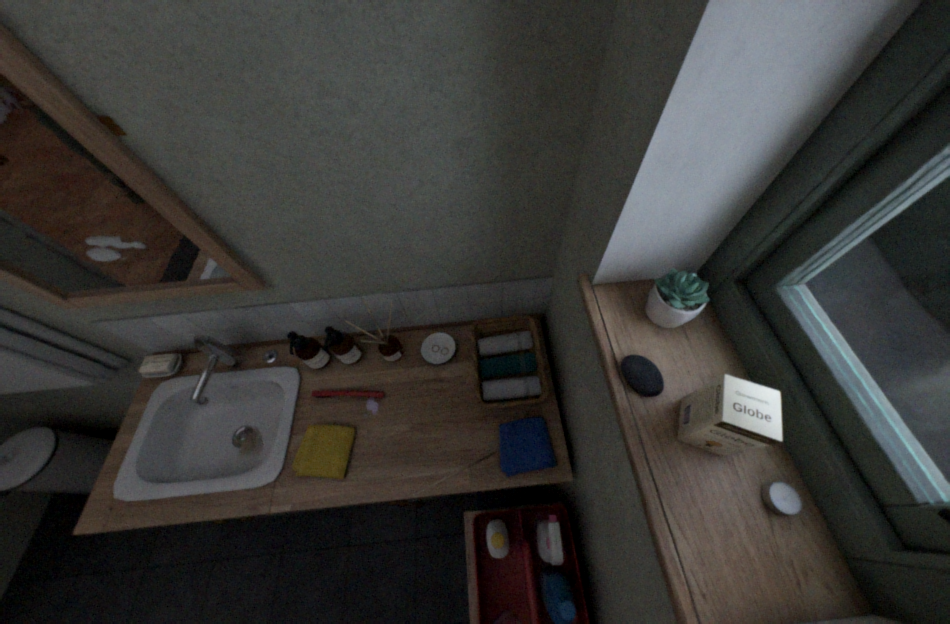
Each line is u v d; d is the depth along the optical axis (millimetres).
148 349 1081
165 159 566
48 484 1447
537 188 690
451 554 1476
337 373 1038
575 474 930
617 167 491
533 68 500
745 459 482
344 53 463
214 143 551
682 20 324
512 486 861
